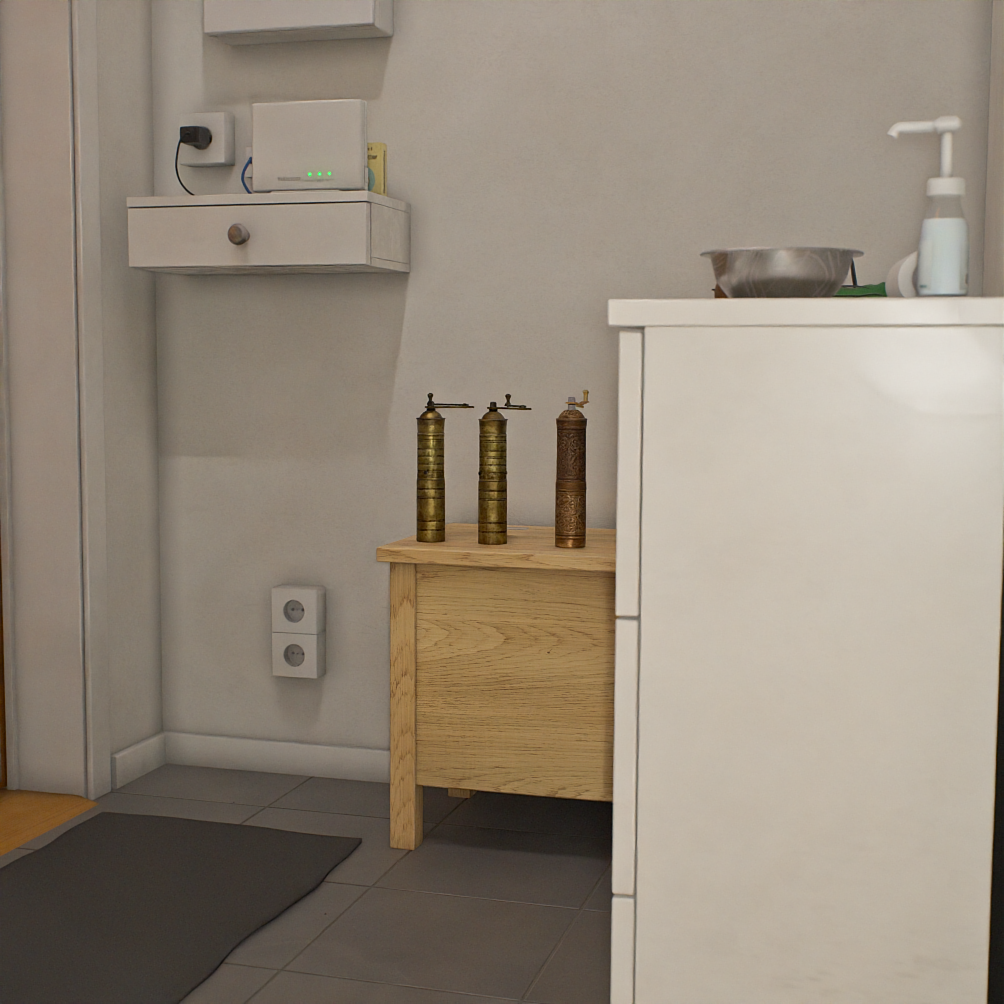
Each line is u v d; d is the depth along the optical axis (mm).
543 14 2416
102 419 2472
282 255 2363
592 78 2403
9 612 2469
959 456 1076
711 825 1150
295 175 2398
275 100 2557
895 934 1118
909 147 2278
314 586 2613
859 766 1115
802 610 1116
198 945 1851
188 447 2660
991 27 2227
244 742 2667
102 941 1871
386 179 2460
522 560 2127
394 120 2501
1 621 2478
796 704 1124
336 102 2368
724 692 1138
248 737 2677
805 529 1110
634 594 1152
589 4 2394
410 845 2239
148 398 2638
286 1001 1711
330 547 2601
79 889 2054
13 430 2452
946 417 1076
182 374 2651
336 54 2519
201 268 2430
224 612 2669
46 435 2436
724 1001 1159
